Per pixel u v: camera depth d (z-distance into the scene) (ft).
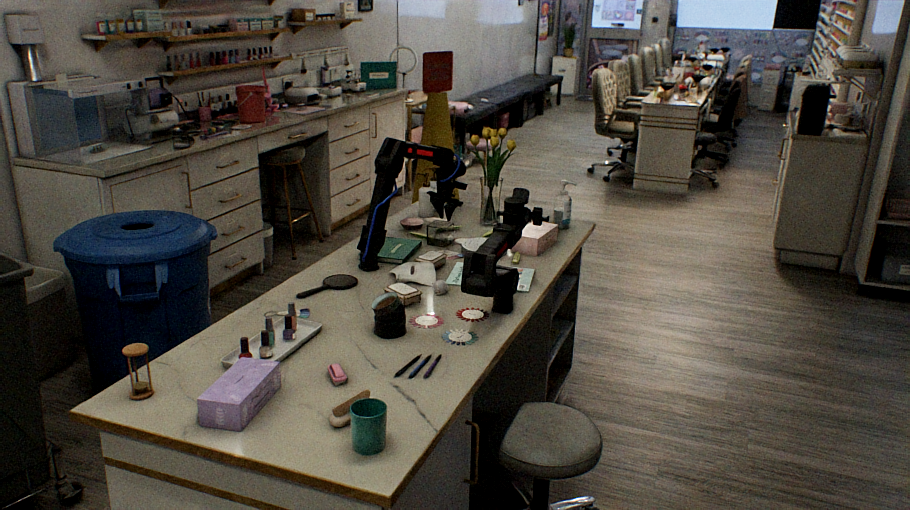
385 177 8.483
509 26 33.250
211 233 10.492
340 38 20.005
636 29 39.168
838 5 25.879
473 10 28.893
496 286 7.136
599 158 26.412
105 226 10.244
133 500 6.061
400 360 6.669
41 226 11.852
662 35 38.272
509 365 9.864
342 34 20.071
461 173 9.290
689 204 21.150
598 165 24.182
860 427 10.661
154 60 13.999
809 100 15.670
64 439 9.867
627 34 39.397
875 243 15.874
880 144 15.308
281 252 16.647
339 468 5.189
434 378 6.385
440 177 9.144
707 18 37.907
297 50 18.232
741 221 19.743
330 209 17.533
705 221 19.666
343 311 7.612
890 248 15.592
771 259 17.057
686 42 38.582
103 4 12.774
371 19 21.579
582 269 16.151
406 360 6.672
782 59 37.310
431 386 6.258
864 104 16.600
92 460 9.460
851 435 10.463
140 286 9.793
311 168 17.360
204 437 5.497
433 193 9.485
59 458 8.432
